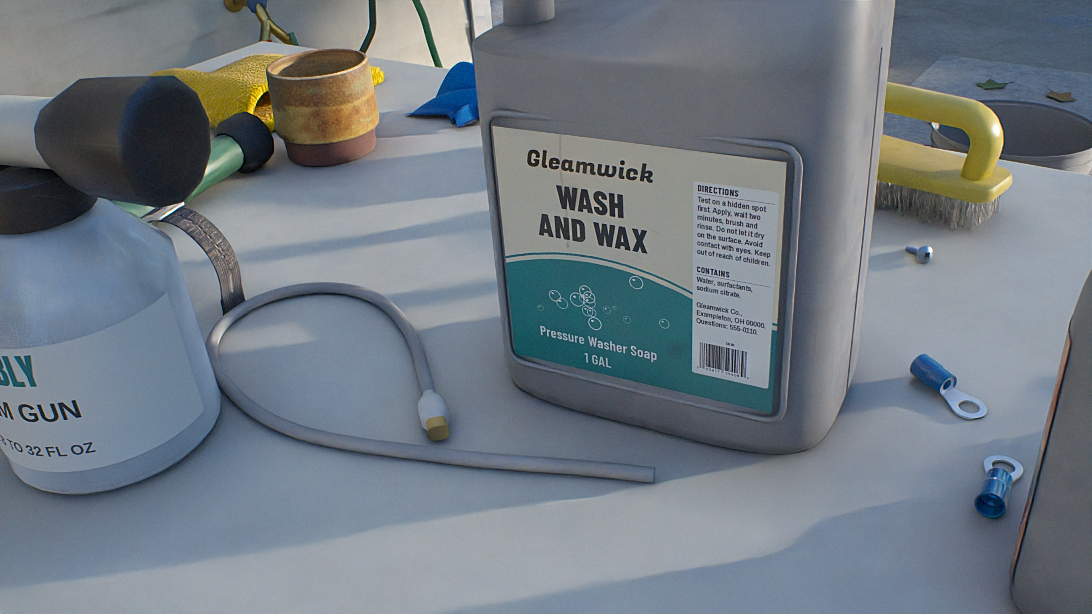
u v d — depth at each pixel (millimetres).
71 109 394
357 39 2699
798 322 430
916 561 408
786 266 416
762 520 436
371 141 853
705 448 482
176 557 439
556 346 492
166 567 434
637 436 493
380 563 429
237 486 480
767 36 372
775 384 447
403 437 505
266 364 574
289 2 2472
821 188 398
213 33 2322
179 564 435
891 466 460
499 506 455
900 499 441
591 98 416
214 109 915
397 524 449
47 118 402
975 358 531
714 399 462
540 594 407
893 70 3253
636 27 408
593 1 495
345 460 492
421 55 2923
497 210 470
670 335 456
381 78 1032
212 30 2308
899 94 660
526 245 470
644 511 446
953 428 481
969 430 479
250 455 500
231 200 788
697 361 456
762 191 399
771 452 469
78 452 461
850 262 435
